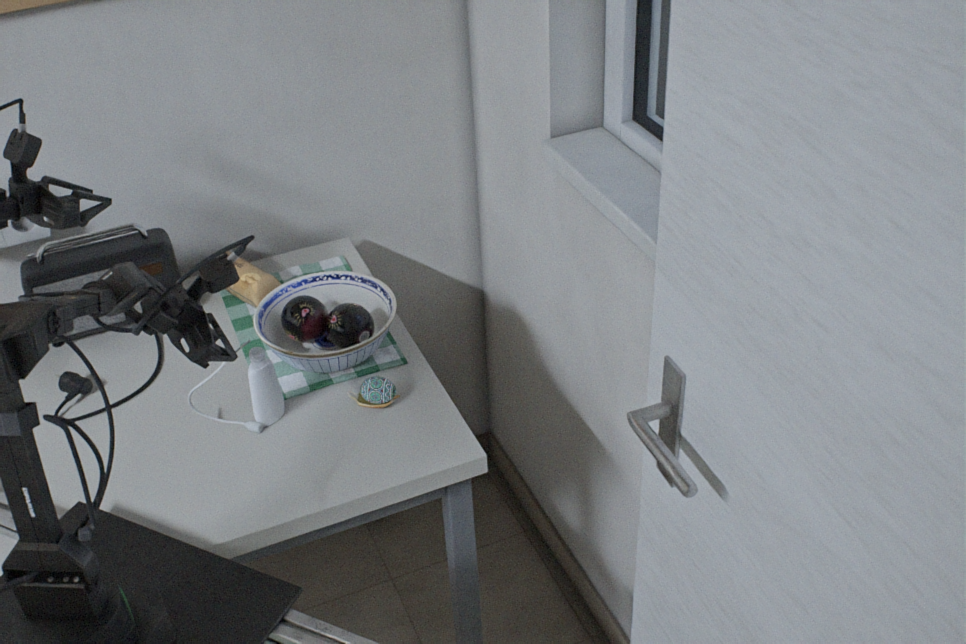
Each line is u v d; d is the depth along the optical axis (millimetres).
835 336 824
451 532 1627
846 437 845
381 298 1777
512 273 2110
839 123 751
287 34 1827
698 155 958
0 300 1877
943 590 771
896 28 670
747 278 931
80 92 1735
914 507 781
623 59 1646
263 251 2045
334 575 2316
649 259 1530
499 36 1831
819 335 845
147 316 1346
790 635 1022
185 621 1251
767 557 1028
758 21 814
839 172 766
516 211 1992
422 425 1592
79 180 1817
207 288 1403
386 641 2165
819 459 892
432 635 2172
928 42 646
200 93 1821
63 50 1687
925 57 652
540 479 2310
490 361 2420
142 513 1466
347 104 1947
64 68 1703
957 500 731
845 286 795
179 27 1744
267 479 1511
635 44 1638
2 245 1771
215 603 1271
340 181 2029
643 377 1661
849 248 778
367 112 1972
